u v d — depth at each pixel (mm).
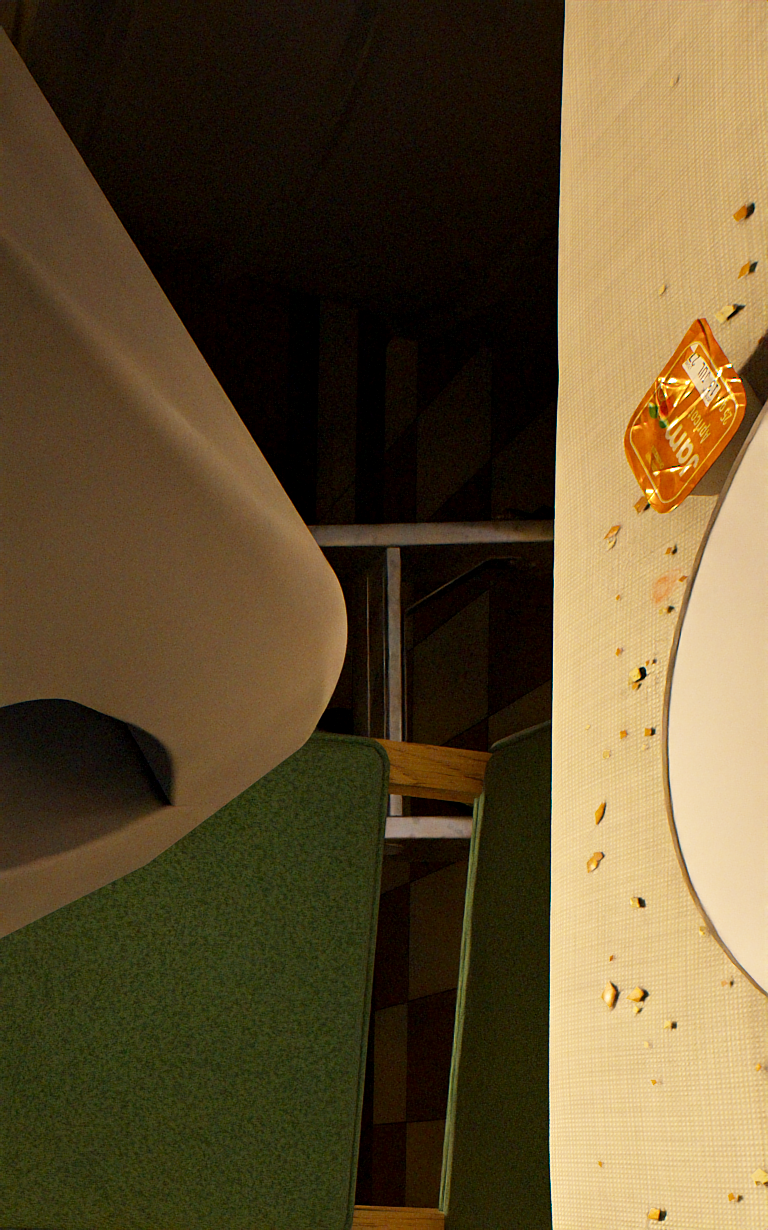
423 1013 1840
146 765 122
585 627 445
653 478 389
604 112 448
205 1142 907
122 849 125
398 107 1095
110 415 56
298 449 2270
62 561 65
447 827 1411
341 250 1250
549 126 1119
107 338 52
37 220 53
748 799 351
